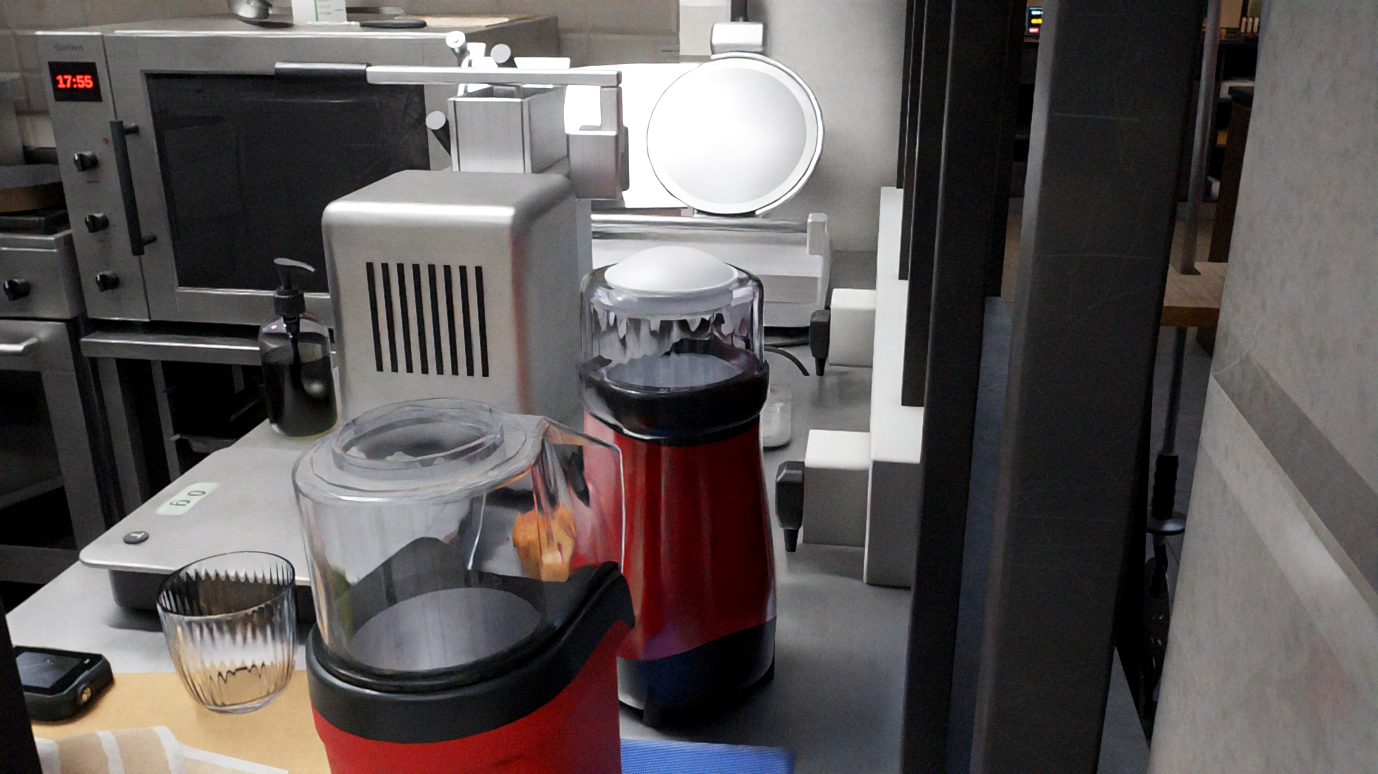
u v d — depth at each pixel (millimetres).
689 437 709
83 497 2357
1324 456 154
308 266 1171
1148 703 1911
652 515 720
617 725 563
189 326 2324
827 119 1925
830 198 1969
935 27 890
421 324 1030
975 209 537
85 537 2391
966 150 529
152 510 950
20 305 2243
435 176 1125
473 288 1012
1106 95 202
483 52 1591
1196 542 211
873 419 970
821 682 810
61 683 772
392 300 1028
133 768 671
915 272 956
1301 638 159
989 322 1821
